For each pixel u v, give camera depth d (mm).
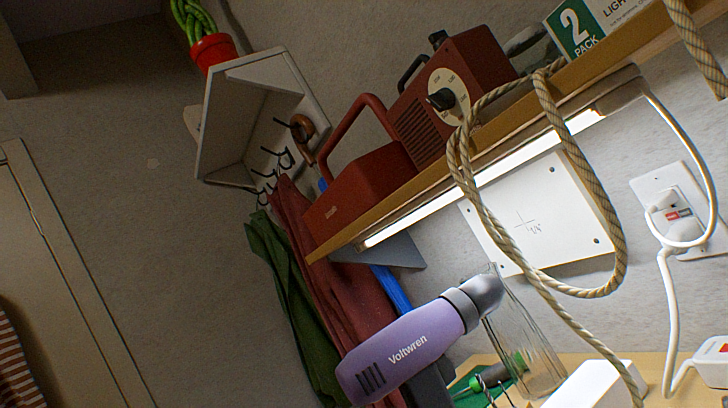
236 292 1681
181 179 1732
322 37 1014
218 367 1585
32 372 1406
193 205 1719
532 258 731
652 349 660
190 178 1745
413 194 553
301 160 1331
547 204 663
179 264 1639
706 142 497
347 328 1253
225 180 1739
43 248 1514
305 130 1162
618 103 361
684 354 612
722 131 481
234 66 1096
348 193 726
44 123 1619
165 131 1764
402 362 488
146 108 1765
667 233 537
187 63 1881
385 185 683
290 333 1706
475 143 436
